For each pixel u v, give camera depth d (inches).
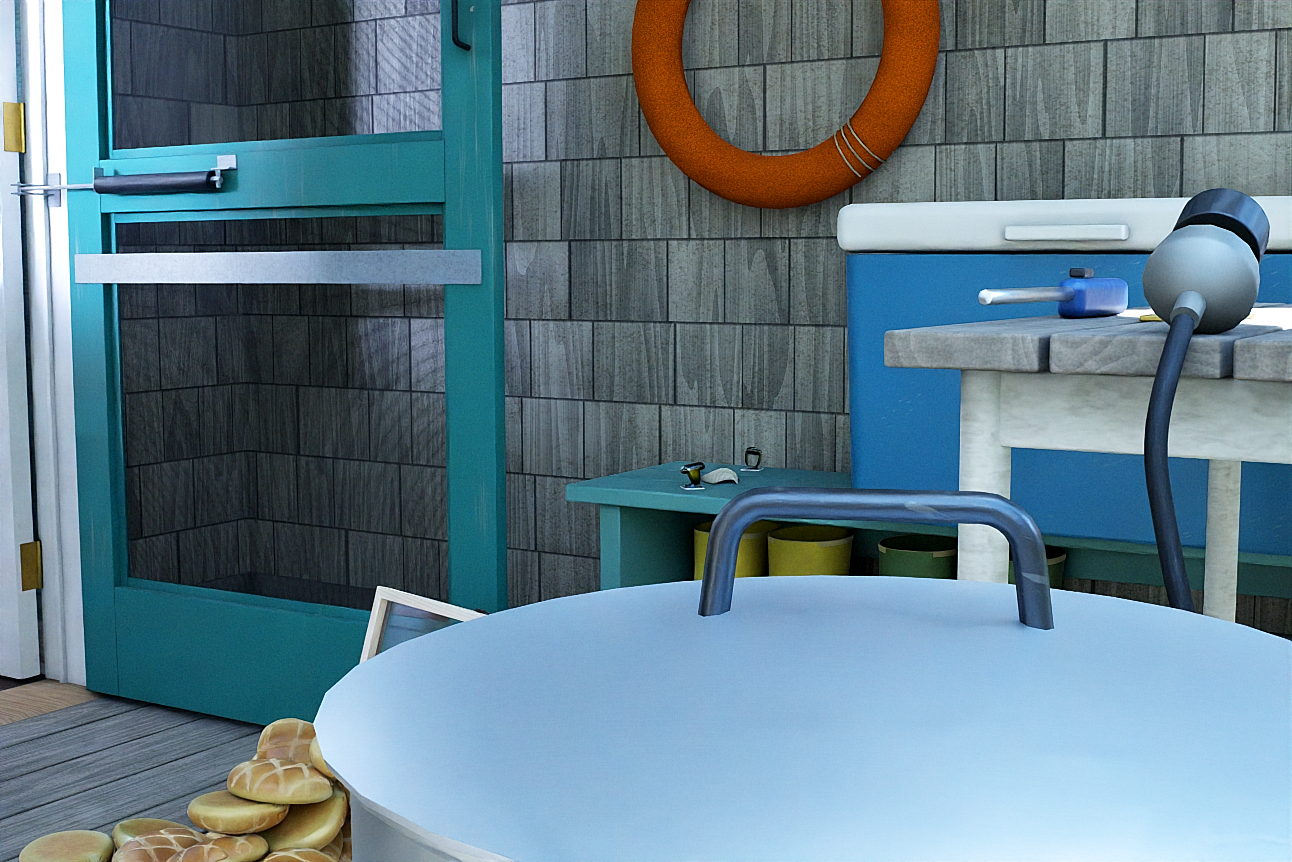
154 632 105.76
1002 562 37.26
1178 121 83.56
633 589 23.54
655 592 22.57
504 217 107.38
